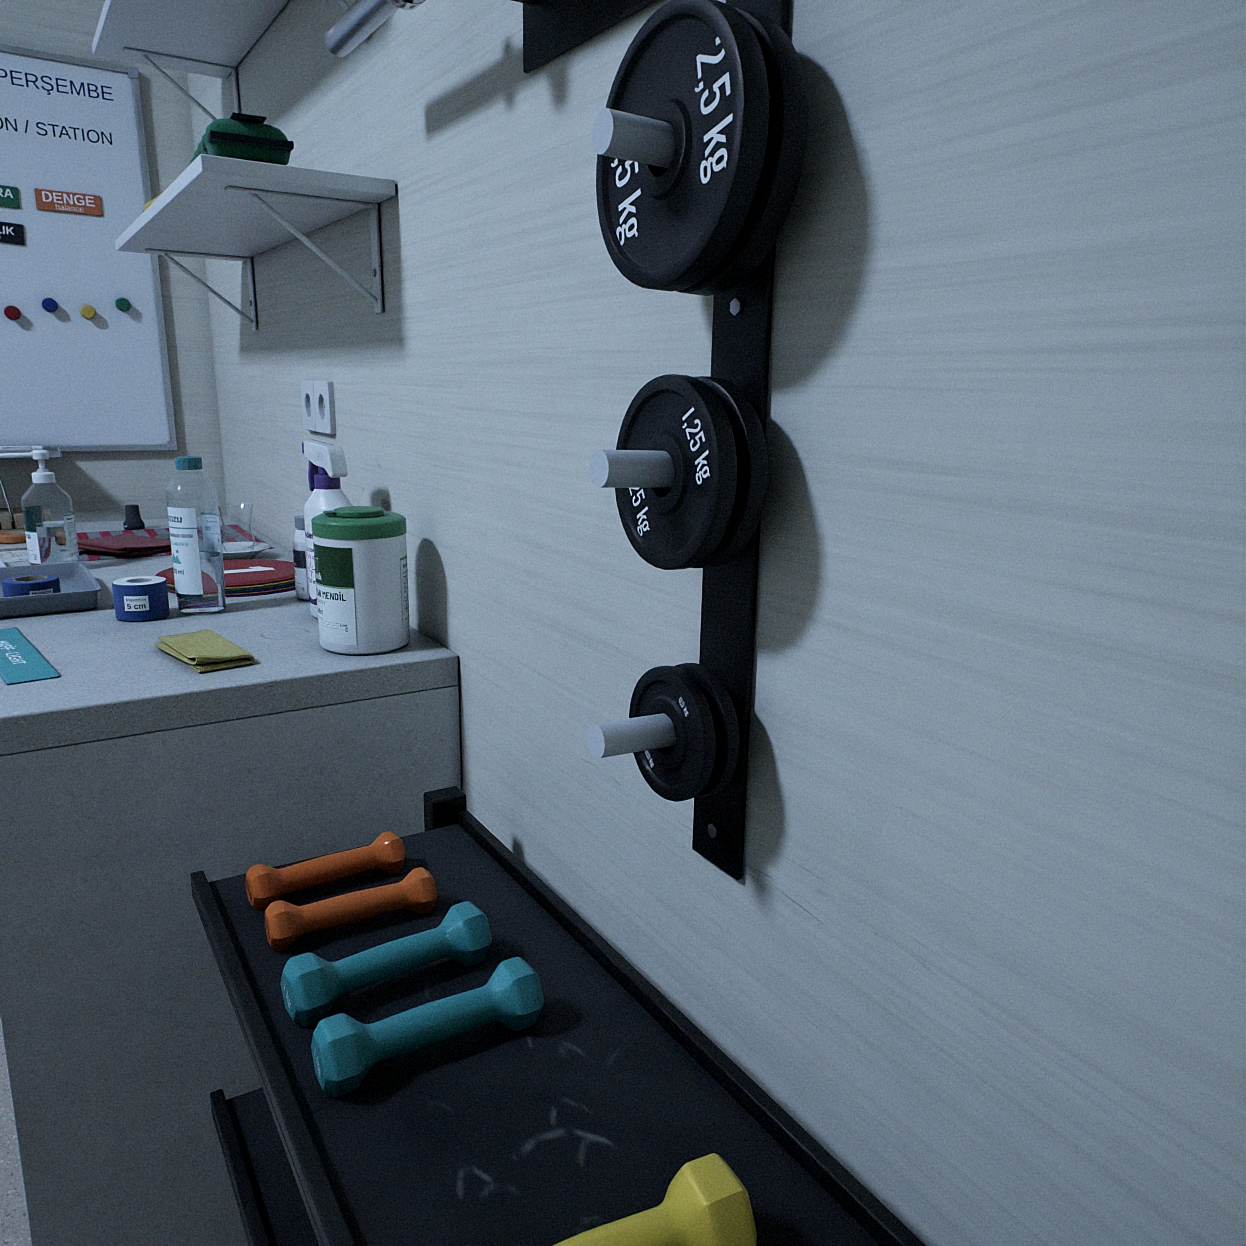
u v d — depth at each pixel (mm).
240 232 1547
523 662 1050
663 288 631
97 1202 1119
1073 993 516
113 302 2191
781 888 715
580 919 857
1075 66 459
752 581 692
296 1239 837
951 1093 597
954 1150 601
